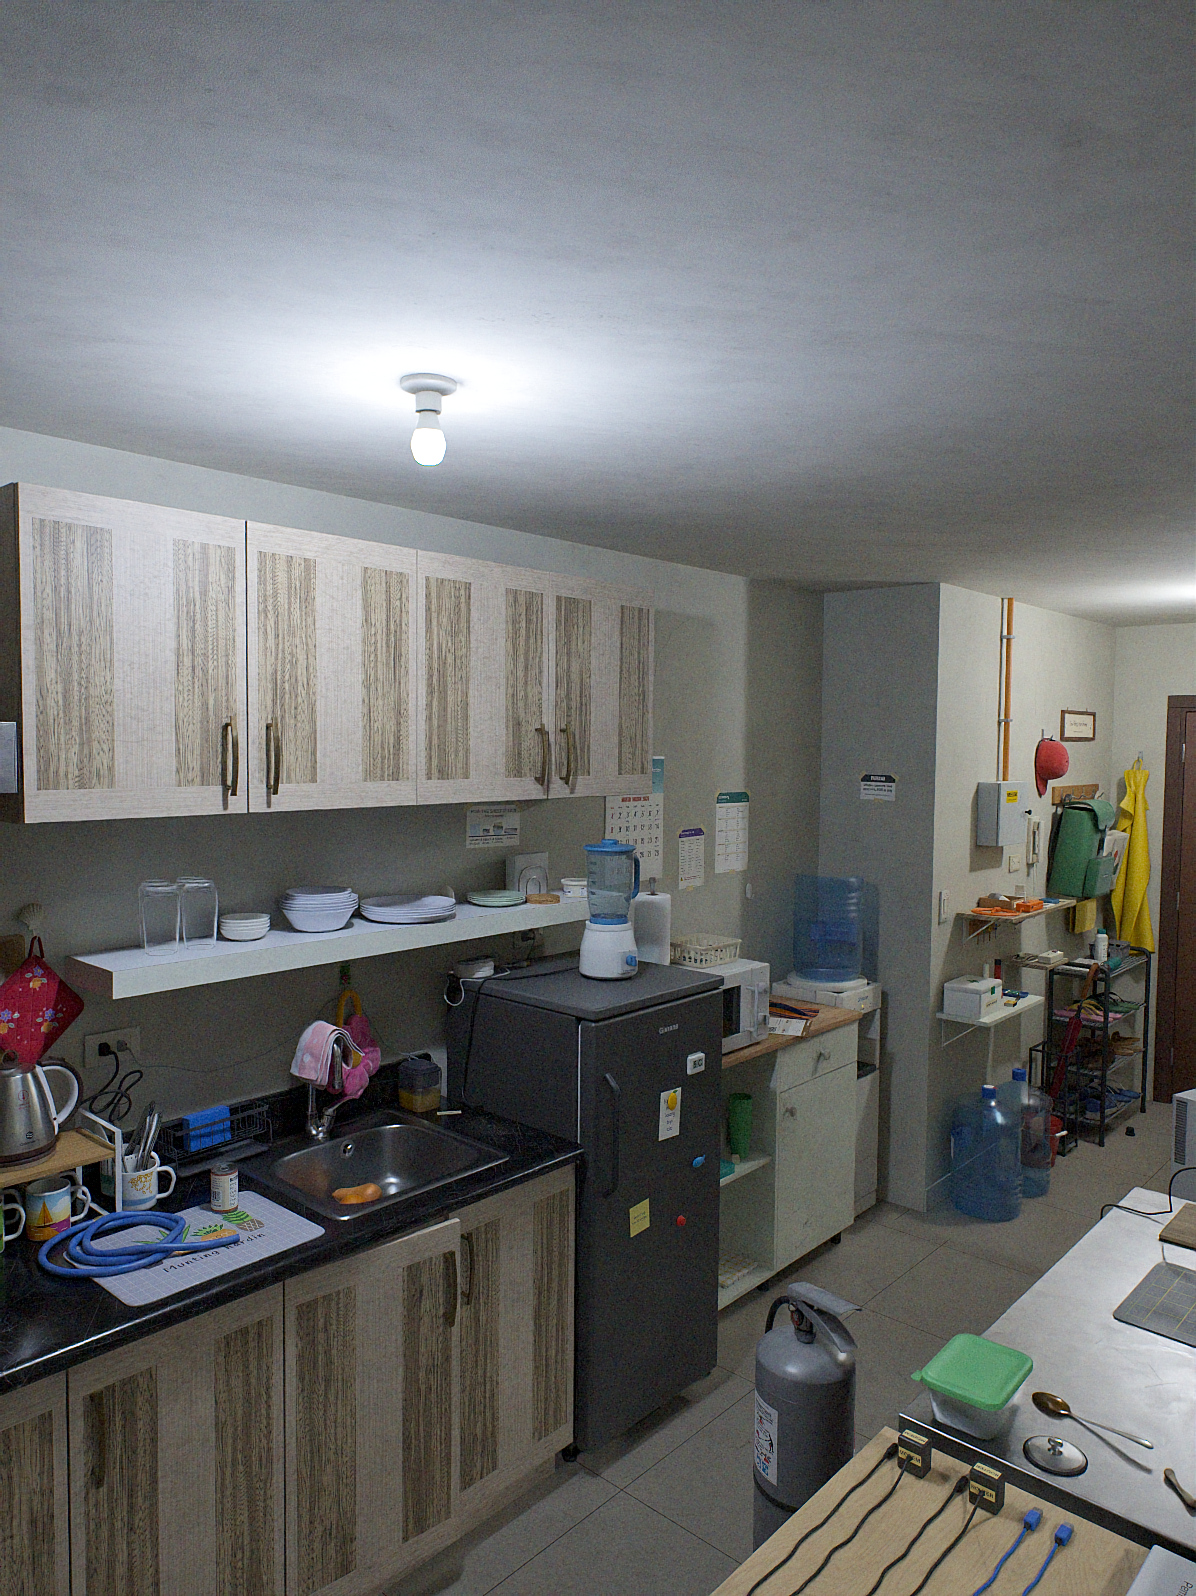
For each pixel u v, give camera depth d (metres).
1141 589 4.300
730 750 4.052
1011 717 4.720
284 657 2.294
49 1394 1.752
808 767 4.462
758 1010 3.505
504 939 3.241
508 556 3.187
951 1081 4.424
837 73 0.999
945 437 2.186
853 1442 2.185
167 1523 1.912
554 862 3.385
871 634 4.357
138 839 2.408
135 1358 1.856
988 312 1.550
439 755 2.615
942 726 4.222
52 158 1.159
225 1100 2.591
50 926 2.278
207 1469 1.964
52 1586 1.769
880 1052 4.391
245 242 1.352
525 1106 2.803
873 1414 2.991
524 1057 2.800
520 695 2.804
